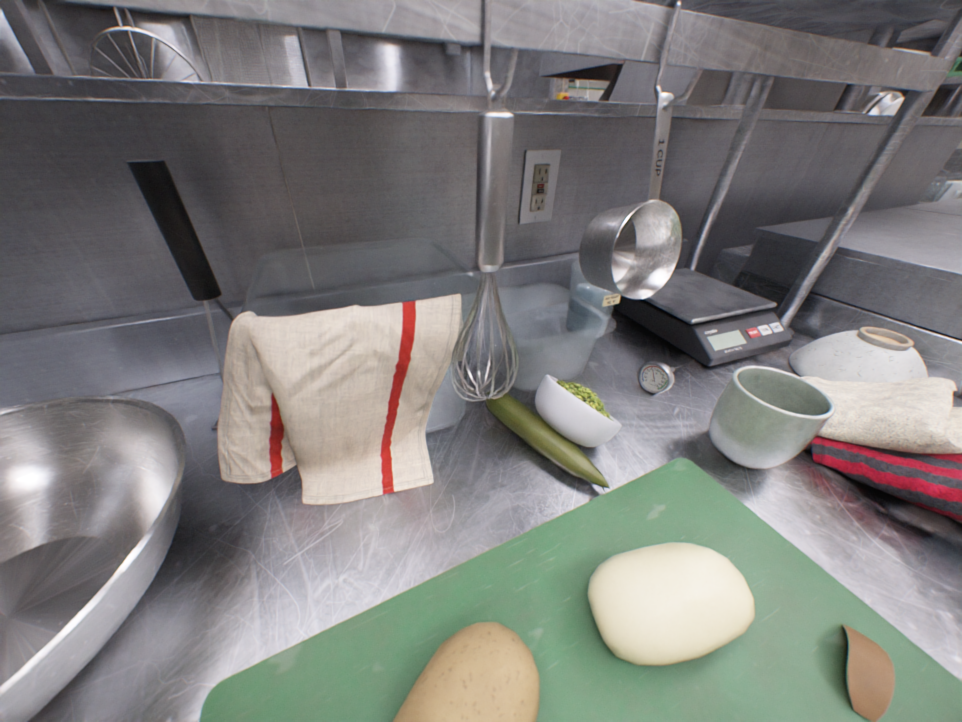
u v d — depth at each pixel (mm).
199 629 252
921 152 1051
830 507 339
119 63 2445
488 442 404
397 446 388
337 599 269
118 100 348
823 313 612
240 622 255
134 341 445
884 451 352
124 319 440
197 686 226
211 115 384
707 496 333
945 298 490
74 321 431
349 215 495
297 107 408
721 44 271
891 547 307
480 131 213
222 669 233
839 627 246
